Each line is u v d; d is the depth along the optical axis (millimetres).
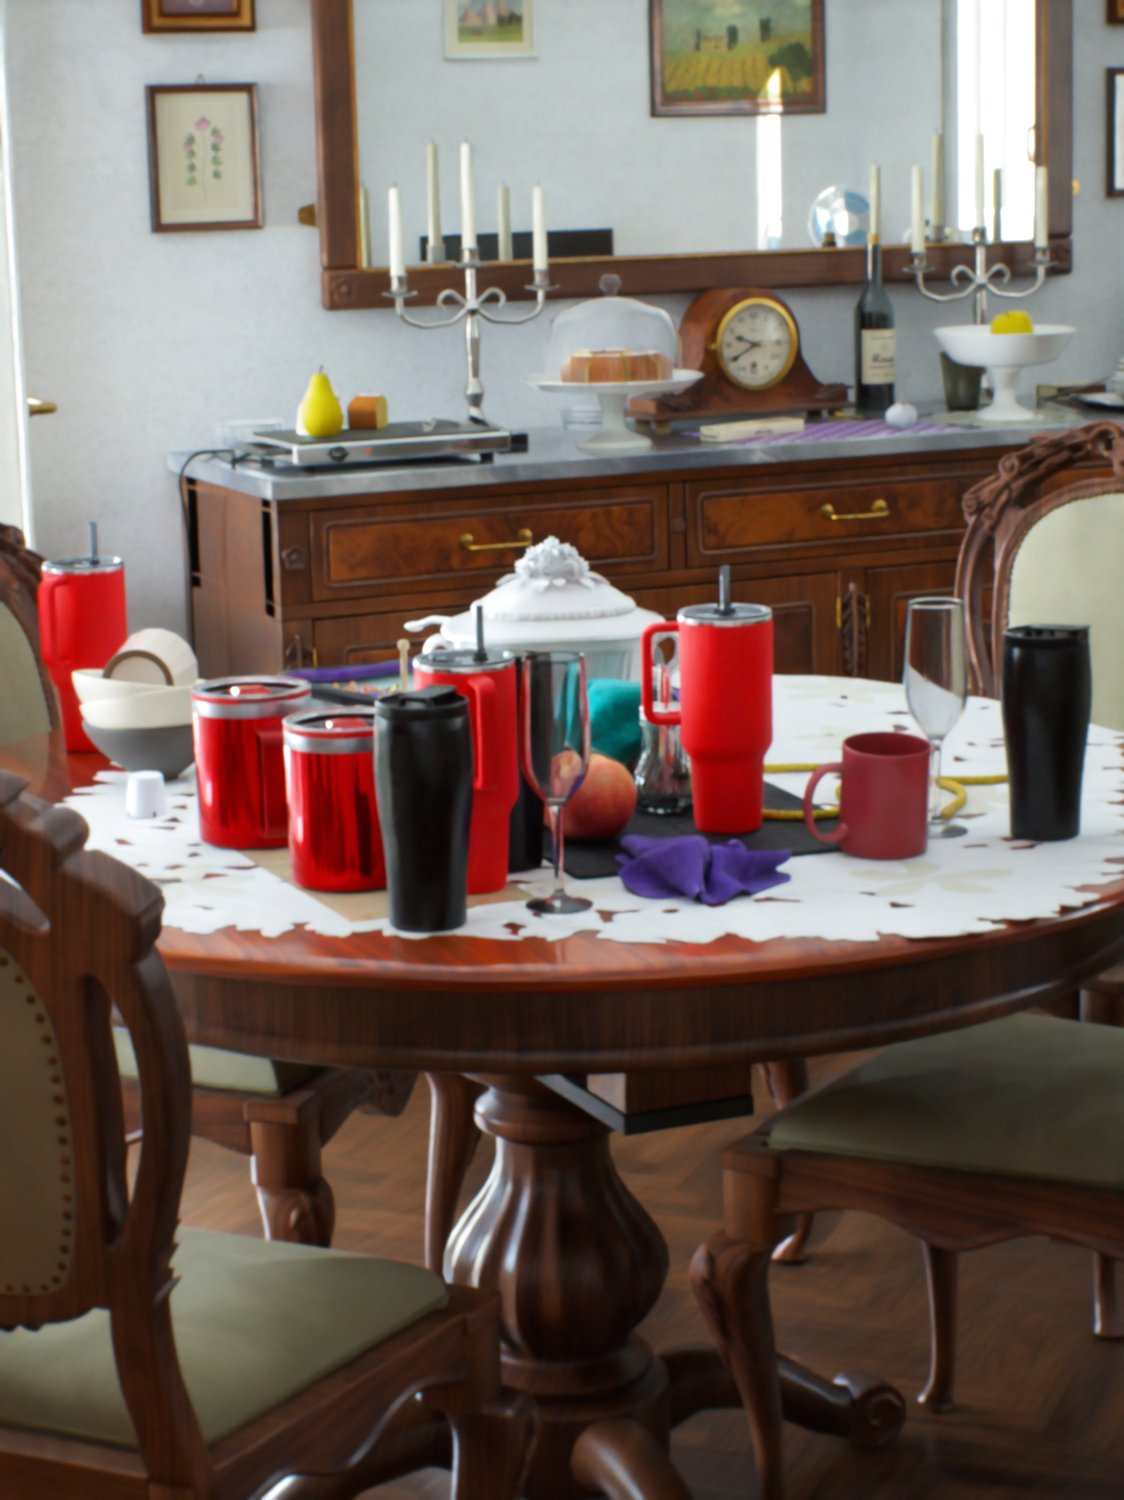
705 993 2552
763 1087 4724
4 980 2162
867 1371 3443
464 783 2566
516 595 3212
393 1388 2560
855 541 5170
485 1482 2696
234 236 5169
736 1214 3057
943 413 5507
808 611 5155
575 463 4909
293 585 4782
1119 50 5810
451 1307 2660
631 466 4950
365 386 5308
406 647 3381
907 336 5724
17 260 4445
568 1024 2548
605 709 3042
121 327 5116
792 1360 3385
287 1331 2511
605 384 4951
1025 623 4178
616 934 2564
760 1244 3046
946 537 5246
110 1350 2439
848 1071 3293
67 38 5000
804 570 5144
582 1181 3174
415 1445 3175
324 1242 3232
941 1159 2986
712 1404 3322
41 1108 2200
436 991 2498
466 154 5203
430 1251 3714
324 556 4790
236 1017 2630
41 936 2136
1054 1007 3675
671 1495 3039
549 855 2831
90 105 5034
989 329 5486
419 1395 2689
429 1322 2628
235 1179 4369
